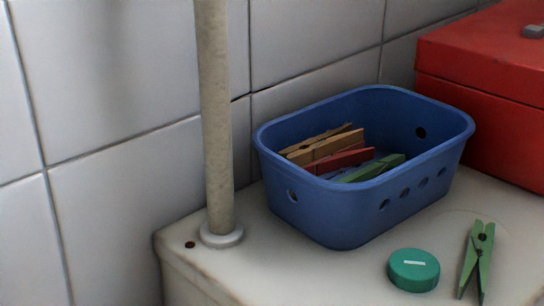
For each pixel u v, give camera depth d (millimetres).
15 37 309
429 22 571
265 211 439
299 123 453
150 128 386
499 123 458
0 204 335
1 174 328
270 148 439
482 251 386
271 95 454
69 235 373
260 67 435
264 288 370
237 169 457
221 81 353
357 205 376
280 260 392
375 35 519
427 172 414
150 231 418
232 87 423
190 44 384
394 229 421
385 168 444
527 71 429
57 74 329
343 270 384
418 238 413
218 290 374
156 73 374
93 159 364
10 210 340
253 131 455
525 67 429
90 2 328
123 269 414
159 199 413
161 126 393
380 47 532
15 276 358
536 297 367
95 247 390
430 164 410
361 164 454
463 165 497
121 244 404
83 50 335
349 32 492
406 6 535
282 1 427
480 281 364
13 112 320
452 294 367
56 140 343
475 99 464
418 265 373
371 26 510
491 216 436
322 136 445
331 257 395
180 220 429
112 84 355
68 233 372
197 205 441
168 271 426
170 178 413
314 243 407
